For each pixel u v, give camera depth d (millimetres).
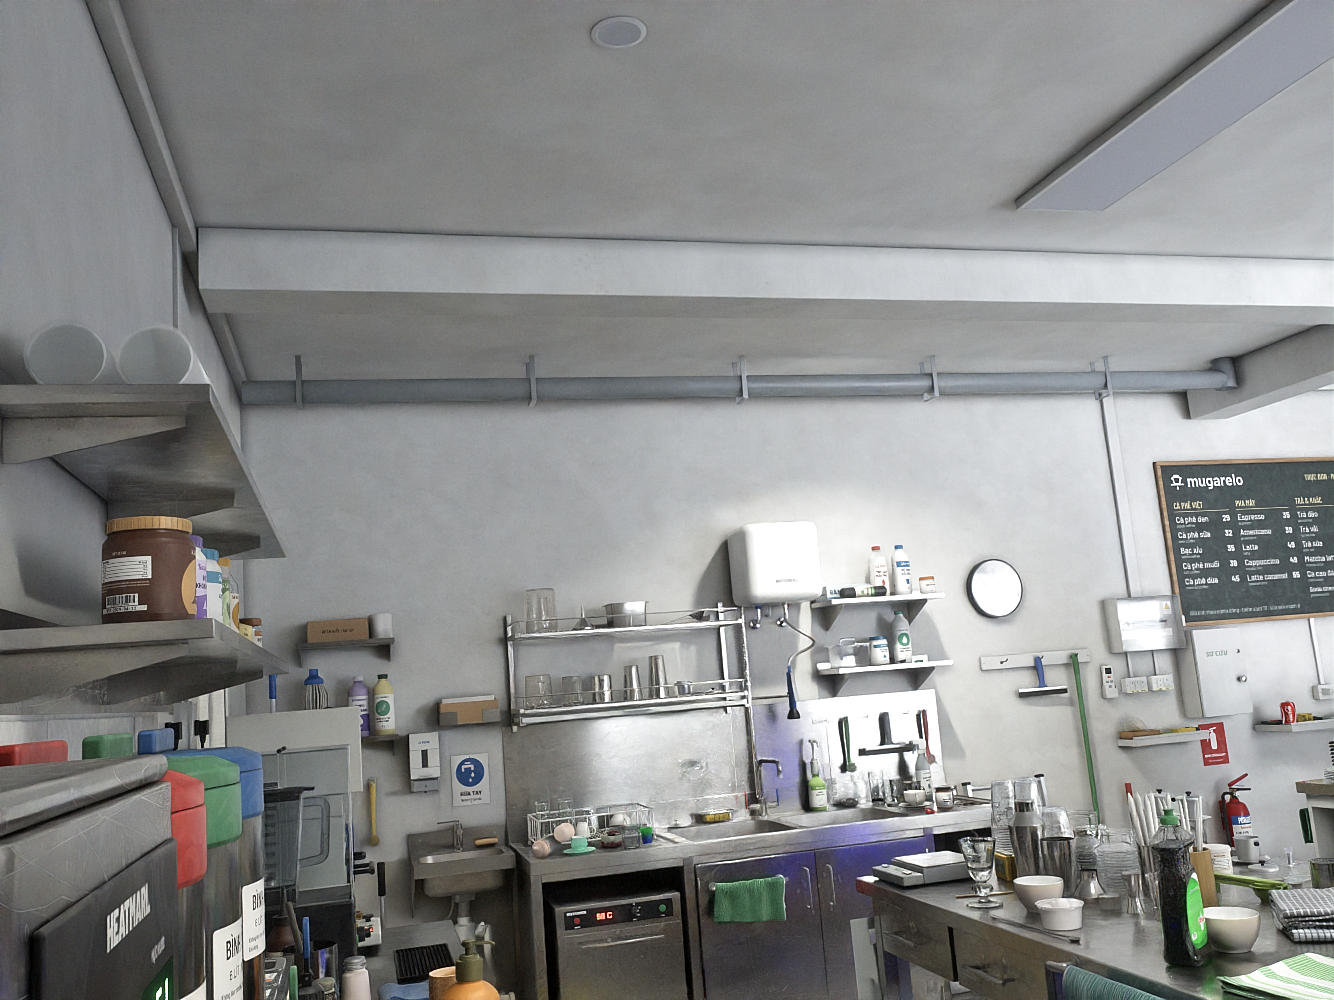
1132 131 2916
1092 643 5467
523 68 2450
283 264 3150
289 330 4010
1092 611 5498
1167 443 5783
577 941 3980
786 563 4828
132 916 330
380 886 4107
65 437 1446
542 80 2504
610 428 5027
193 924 726
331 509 4655
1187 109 2820
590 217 3252
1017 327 4680
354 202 3035
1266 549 5811
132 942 328
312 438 4685
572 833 4205
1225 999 1824
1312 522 5917
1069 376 5197
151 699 2389
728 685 4935
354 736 2663
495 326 4144
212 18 2189
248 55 2321
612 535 4943
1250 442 5919
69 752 1581
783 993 4162
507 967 4521
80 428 1453
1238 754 5570
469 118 2644
